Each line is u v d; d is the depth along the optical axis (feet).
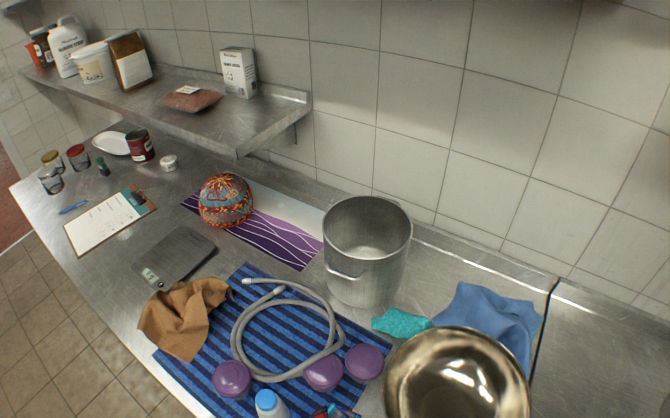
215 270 3.011
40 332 5.394
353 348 2.201
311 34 2.708
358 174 3.323
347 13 2.426
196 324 2.363
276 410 1.831
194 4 3.209
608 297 2.355
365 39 2.478
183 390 2.160
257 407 1.841
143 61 3.621
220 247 3.224
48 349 5.140
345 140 3.173
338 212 2.787
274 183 3.965
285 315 2.644
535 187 2.352
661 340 2.144
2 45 5.386
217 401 2.102
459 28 2.047
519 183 2.416
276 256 3.128
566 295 2.563
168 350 2.336
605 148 1.884
